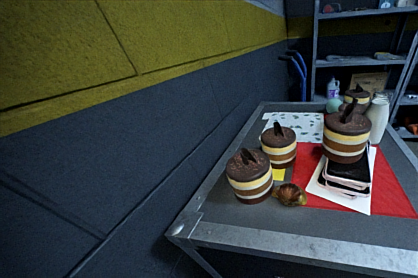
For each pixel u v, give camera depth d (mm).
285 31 1776
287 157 357
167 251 364
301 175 356
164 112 341
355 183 272
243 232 260
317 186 322
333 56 1636
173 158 369
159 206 339
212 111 509
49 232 195
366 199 294
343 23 1742
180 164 390
